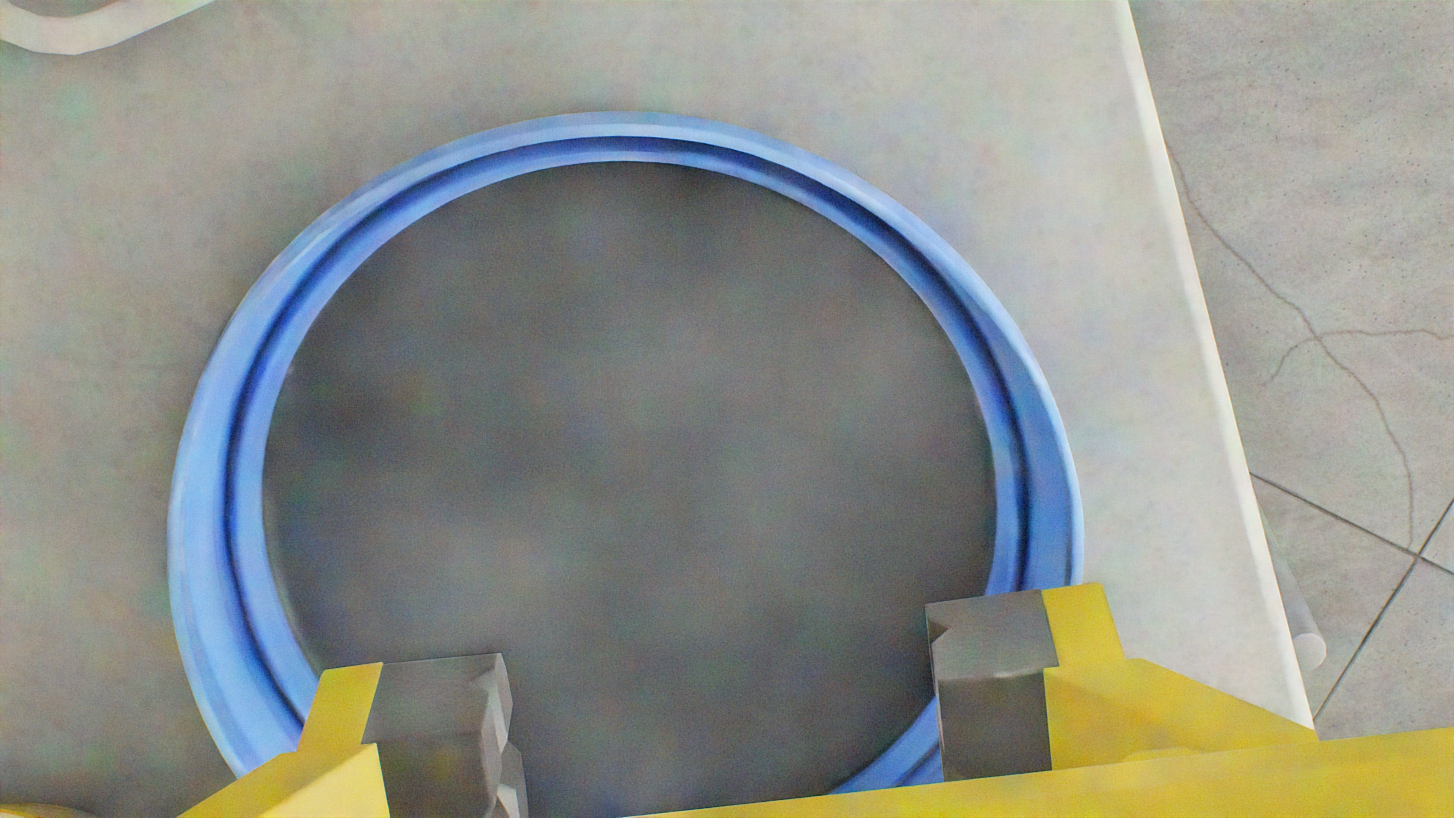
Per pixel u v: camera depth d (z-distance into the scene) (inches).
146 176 20.87
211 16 20.43
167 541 20.47
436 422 21.39
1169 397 21.55
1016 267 21.16
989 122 20.76
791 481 21.57
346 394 21.36
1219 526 21.94
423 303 21.10
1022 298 21.25
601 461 21.46
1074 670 7.92
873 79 20.63
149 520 21.87
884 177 20.90
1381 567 60.78
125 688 22.39
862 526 21.74
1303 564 60.74
